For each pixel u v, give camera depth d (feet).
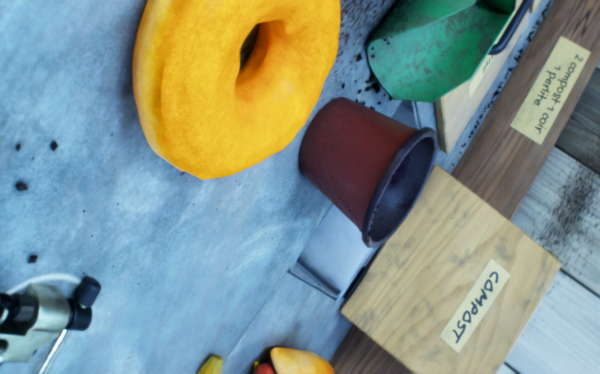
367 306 1.802
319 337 1.832
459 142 2.060
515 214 2.208
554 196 2.172
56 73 0.515
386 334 1.777
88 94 0.564
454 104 1.587
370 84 1.136
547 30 2.271
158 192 0.750
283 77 0.695
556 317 2.022
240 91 0.676
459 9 0.895
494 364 1.712
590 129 2.200
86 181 0.625
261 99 0.684
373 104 1.202
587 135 2.194
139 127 0.655
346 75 1.029
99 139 0.610
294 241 1.231
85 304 0.684
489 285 1.760
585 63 2.165
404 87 1.132
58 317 0.634
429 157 1.052
